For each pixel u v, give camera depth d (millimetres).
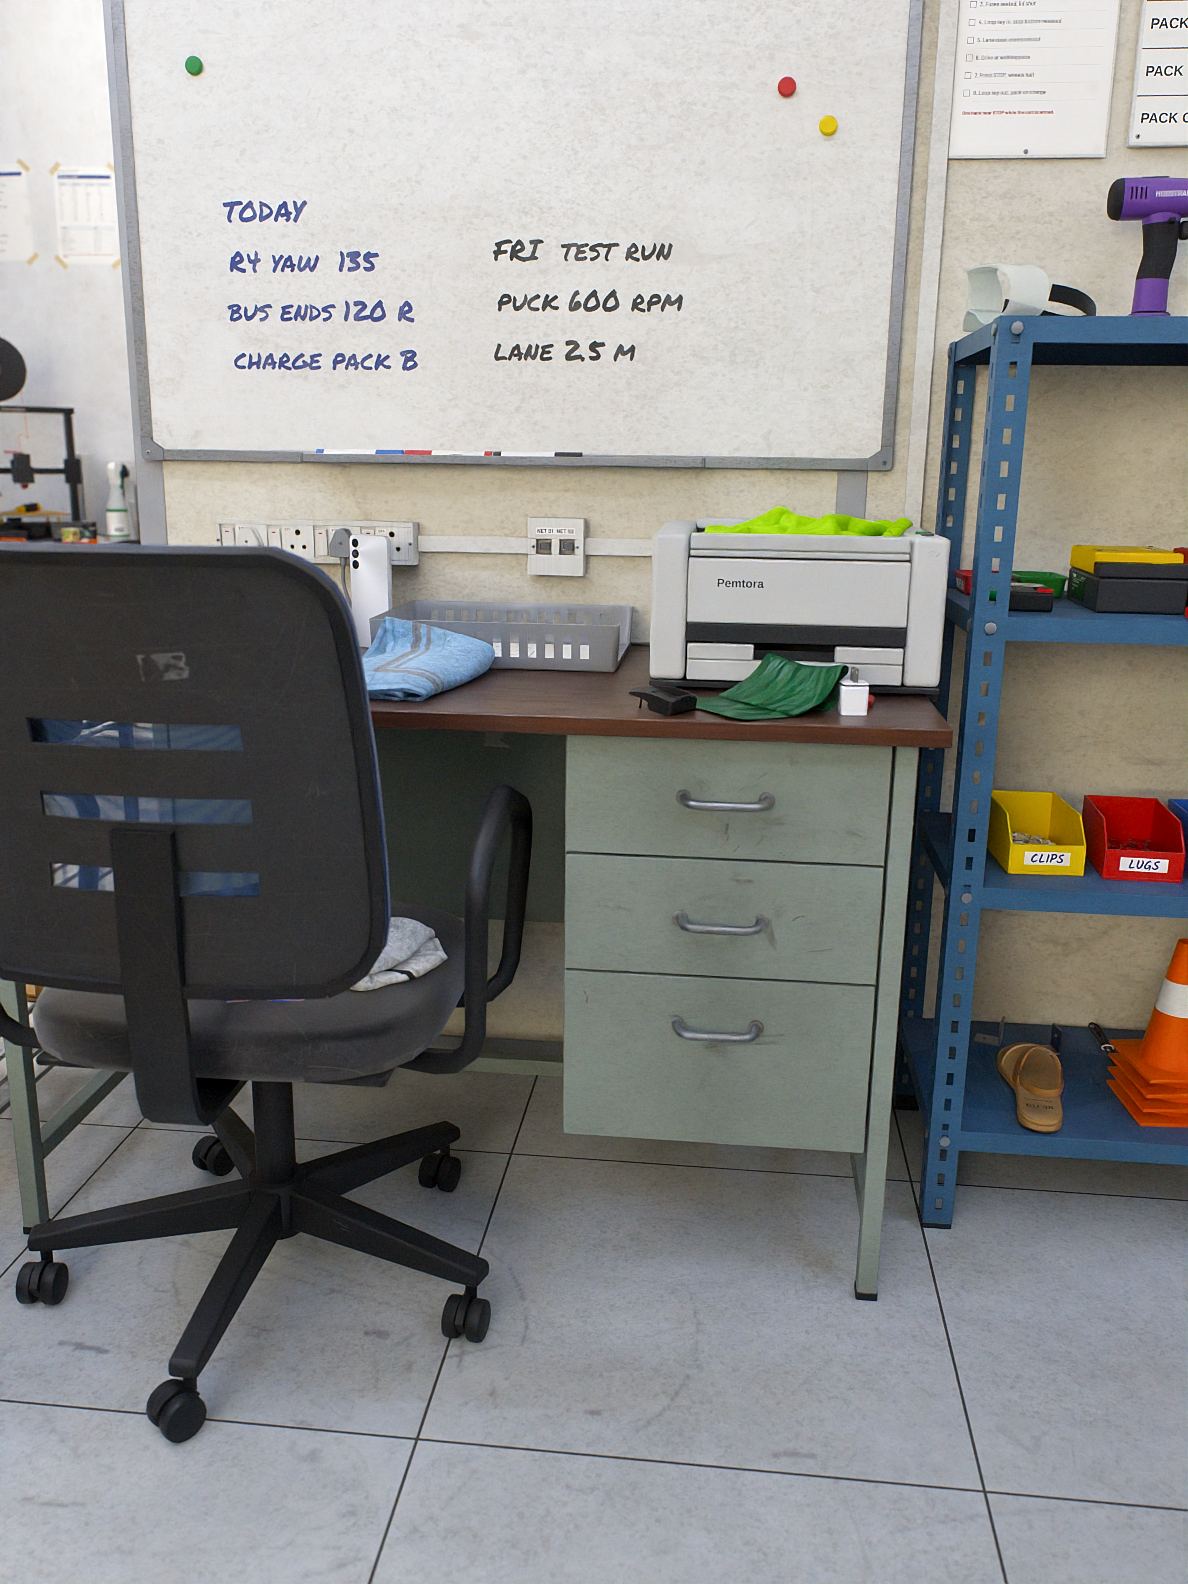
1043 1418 1446
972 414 1908
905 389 1909
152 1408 1394
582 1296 1646
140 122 1921
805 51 1803
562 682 1679
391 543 2006
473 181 1891
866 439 1919
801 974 1549
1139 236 1826
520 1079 2219
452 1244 1751
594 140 1860
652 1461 1376
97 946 1288
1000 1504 1326
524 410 1962
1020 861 1732
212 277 1964
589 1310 1619
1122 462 1902
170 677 1176
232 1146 1799
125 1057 1397
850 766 1482
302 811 1240
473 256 1916
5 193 4246
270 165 1916
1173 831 1744
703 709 1511
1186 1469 1375
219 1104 1387
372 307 1949
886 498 1950
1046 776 2026
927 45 1797
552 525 1974
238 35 1877
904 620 1586
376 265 1934
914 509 1932
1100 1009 2108
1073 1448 1402
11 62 4145
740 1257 1731
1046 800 1870
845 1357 1540
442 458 1931
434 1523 1292
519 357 1944
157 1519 1292
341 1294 1643
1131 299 1847
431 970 1554
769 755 1489
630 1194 1876
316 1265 1701
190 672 1172
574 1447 1394
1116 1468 1375
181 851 1250
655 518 1994
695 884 1536
